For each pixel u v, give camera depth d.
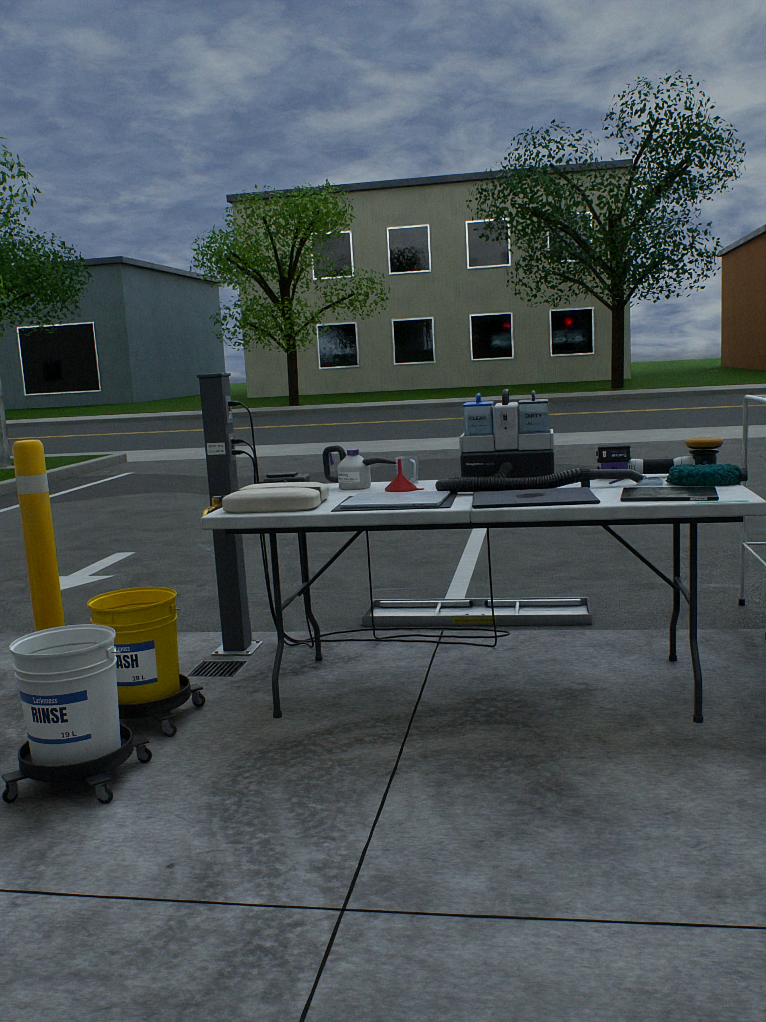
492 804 2.547
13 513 8.669
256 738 3.092
